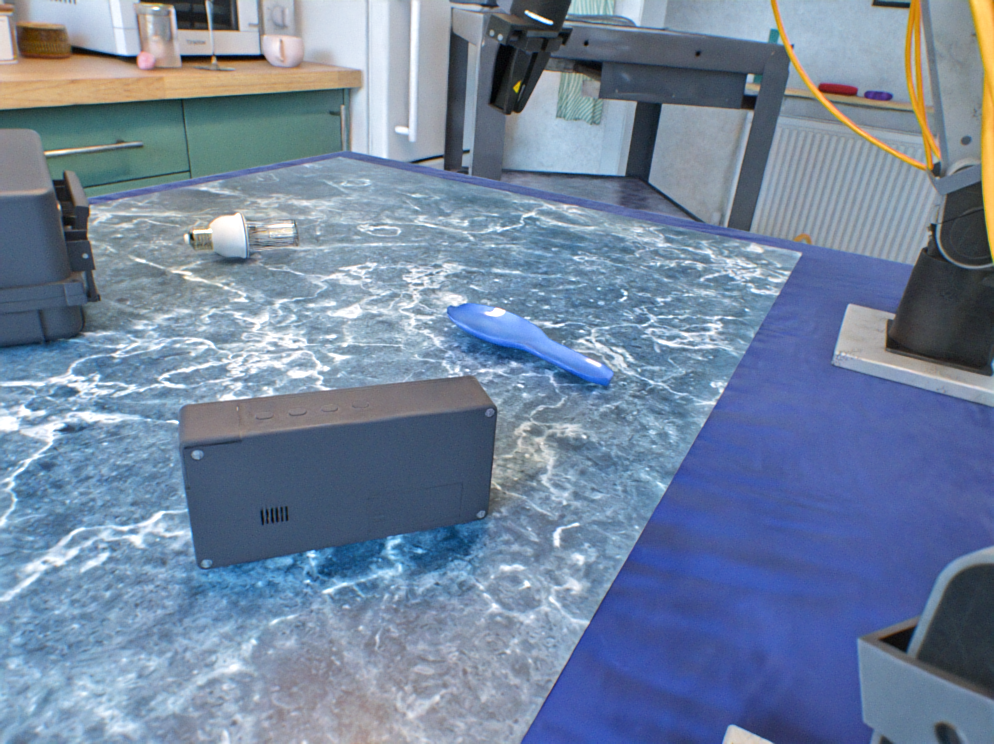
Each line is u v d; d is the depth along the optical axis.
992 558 0.133
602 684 0.331
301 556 0.386
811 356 0.688
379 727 0.300
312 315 0.671
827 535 0.444
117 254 0.768
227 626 0.340
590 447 0.509
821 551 0.429
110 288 0.686
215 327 0.630
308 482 0.367
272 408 0.365
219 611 0.348
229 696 0.307
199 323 0.634
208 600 0.354
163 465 0.447
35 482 0.422
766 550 0.426
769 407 0.588
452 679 0.325
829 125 3.069
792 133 3.151
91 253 0.575
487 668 0.332
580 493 0.459
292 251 0.826
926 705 0.146
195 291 0.697
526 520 0.430
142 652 0.323
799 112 3.186
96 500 0.412
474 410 0.384
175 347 0.589
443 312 0.704
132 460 0.449
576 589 0.382
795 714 0.325
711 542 0.428
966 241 0.611
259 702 0.306
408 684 0.320
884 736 0.160
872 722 0.160
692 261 0.926
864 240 3.164
